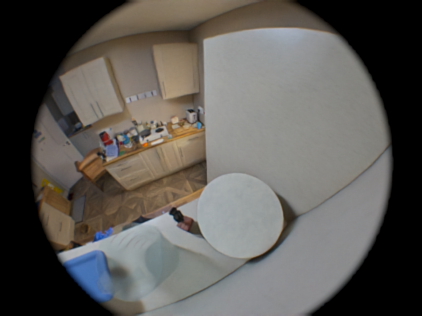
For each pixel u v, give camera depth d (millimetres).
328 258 59
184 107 2023
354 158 117
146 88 1470
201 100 1726
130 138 1607
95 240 657
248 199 245
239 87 291
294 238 163
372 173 80
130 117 1620
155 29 906
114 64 1006
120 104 1224
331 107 127
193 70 1385
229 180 280
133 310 122
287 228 253
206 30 898
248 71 240
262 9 391
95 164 1639
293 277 73
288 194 276
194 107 2101
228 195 252
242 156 412
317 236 107
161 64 1139
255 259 205
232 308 77
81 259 135
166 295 163
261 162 334
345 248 50
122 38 834
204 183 2192
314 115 159
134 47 997
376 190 57
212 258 229
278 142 254
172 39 1152
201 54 1193
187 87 1527
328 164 163
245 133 350
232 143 439
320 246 84
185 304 133
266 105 243
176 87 1449
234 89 311
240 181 278
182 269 208
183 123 1944
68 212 1445
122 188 2036
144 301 144
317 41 93
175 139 1725
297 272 76
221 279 199
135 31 799
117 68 1064
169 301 154
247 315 55
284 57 154
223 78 330
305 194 227
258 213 223
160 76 1237
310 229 142
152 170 1907
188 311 103
